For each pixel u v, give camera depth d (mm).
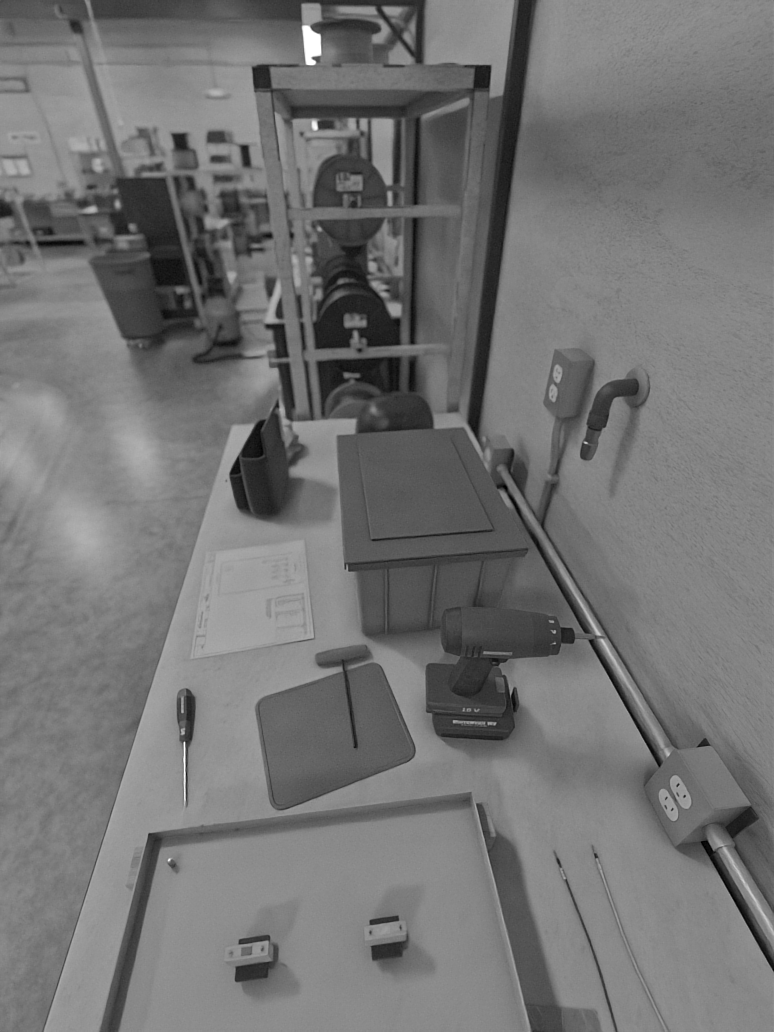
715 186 550
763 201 492
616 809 615
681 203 604
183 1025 423
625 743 684
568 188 875
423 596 786
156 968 453
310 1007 431
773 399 497
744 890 495
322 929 475
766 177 486
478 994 437
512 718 656
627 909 534
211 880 508
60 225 10681
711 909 533
